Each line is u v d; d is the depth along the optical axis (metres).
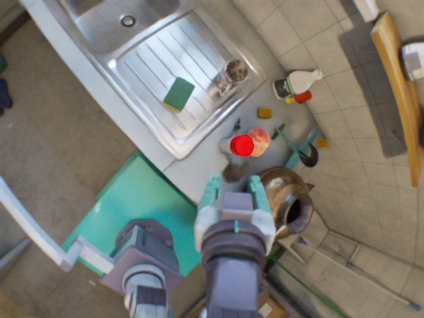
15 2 0.612
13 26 0.743
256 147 0.550
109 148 1.187
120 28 0.586
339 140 0.719
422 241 0.609
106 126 1.172
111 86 0.451
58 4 0.356
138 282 0.358
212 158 0.578
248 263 0.132
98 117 1.146
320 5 0.382
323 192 1.158
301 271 1.422
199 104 0.556
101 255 0.382
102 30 0.560
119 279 0.394
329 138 0.763
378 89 0.428
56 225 1.030
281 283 1.462
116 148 1.206
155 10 0.627
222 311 0.093
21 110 0.901
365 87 0.461
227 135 0.594
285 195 0.453
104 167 1.177
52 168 1.023
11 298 0.777
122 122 0.472
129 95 0.473
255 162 0.639
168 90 0.519
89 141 1.129
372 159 0.627
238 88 0.607
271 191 0.451
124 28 0.591
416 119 0.315
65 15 0.372
